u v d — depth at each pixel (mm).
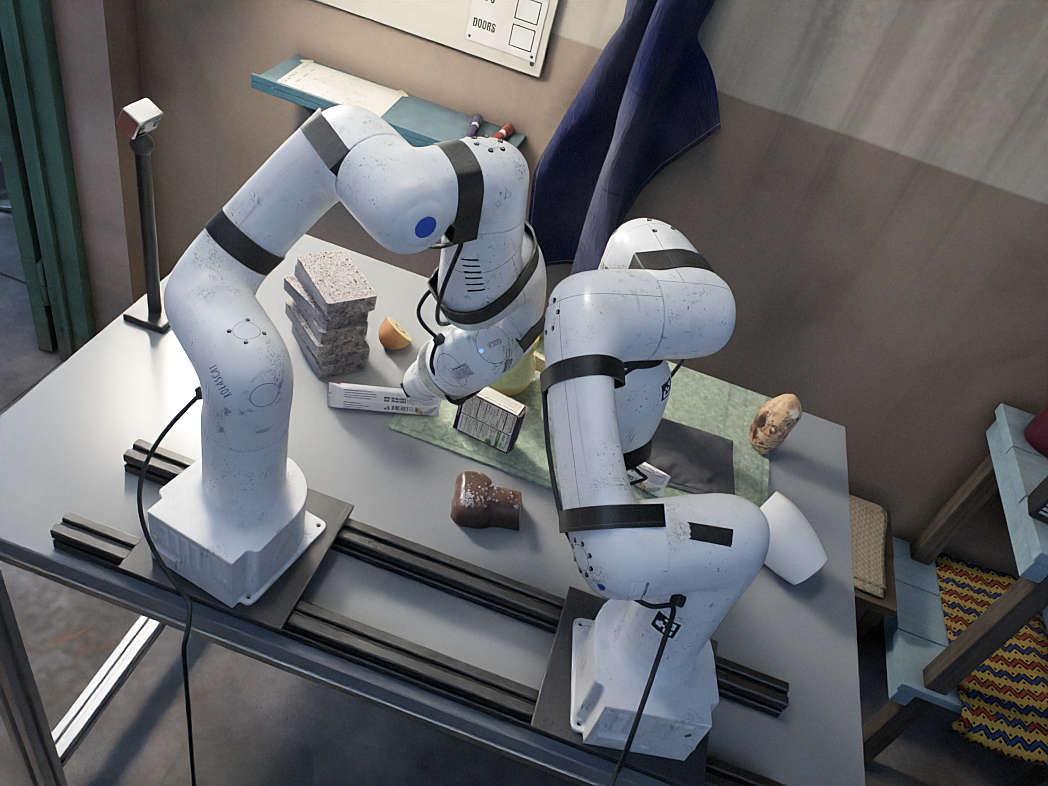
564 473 673
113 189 1895
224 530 805
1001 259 1533
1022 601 1471
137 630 1535
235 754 1625
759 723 911
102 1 1619
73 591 1794
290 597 852
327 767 1646
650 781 834
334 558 942
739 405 1319
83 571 862
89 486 938
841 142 1489
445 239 784
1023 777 1808
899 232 1556
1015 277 1546
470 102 1638
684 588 670
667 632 687
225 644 896
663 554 647
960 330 1637
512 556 1002
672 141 1547
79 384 1045
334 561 939
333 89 1596
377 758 1681
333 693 1760
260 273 793
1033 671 1746
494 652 901
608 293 677
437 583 935
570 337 669
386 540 941
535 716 818
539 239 1714
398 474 1056
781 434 1210
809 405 1839
